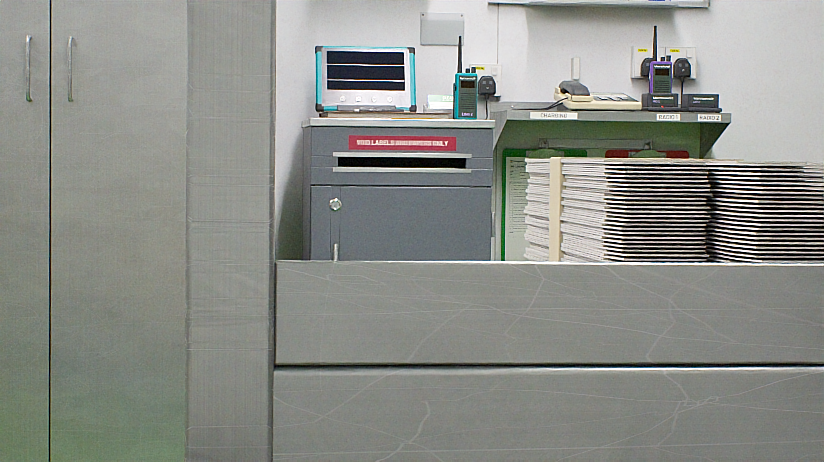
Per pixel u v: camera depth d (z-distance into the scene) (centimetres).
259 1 48.6
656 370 51.0
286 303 49.6
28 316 396.8
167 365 400.8
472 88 429.9
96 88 396.4
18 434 397.7
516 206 464.0
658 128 468.7
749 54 470.6
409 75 445.1
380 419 50.1
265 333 49.0
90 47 395.8
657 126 468.6
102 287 398.4
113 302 398.8
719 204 61.2
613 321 50.7
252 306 48.9
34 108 395.0
